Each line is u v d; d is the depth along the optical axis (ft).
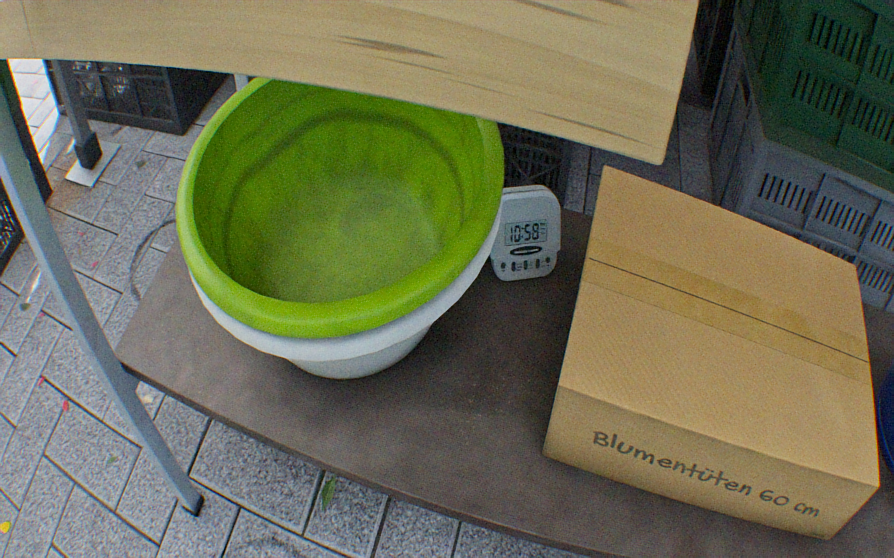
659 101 0.508
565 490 1.663
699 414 1.430
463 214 1.848
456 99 0.576
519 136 3.349
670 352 1.544
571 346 1.554
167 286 2.060
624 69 0.500
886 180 2.592
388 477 1.678
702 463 1.473
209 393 1.806
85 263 3.381
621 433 1.518
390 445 1.739
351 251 2.056
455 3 0.511
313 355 1.430
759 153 2.864
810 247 1.798
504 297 2.074
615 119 0.535
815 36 2.345
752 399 1.451
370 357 1.692
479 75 0.552
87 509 2.411
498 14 0.506
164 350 1.892
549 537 1.580
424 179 2.122
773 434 1.385
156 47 0.638
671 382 1.489
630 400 1.459
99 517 2.400
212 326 1.963
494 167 1.683
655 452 1.517
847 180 2.717
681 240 1.791
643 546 1.553
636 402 1.455
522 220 2.037
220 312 1.469
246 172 1.949
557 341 1.971
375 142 2.173
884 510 1.525
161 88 3.923
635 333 1.581
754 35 3.147
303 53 0.591
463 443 1.750
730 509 1.565
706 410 1.437
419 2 0.520
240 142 1.915
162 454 2.153
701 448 1.435
